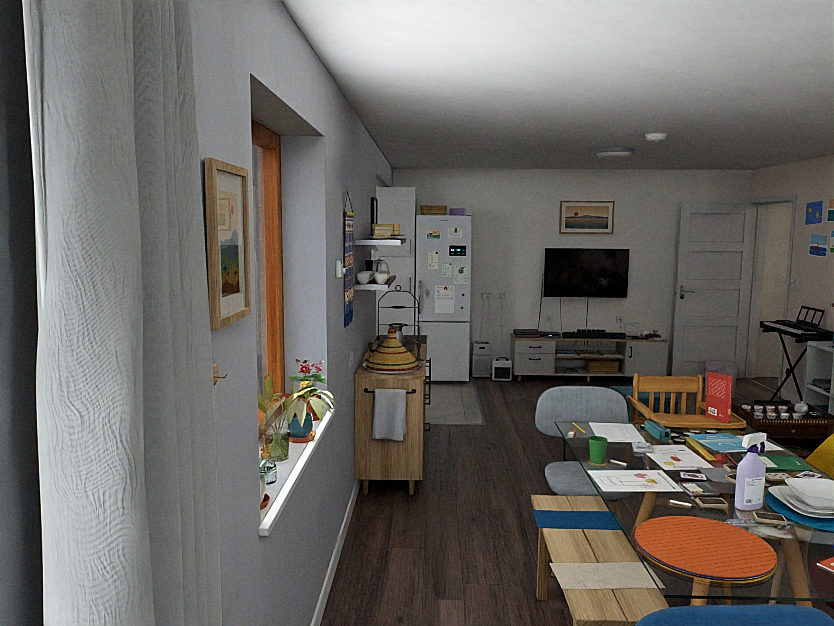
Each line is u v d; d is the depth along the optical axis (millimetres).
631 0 2050
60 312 643
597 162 6910
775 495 2344
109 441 662
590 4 2089
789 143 5320
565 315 7864
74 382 651
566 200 7690
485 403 6568
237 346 1657
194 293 958
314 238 2990
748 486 2263
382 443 4194
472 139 5226
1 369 751
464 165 7340
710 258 7578
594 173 7641
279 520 2139
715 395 3297
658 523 2135
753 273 7621
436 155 6372
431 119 4292
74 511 662
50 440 659
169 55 831
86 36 634
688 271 7595
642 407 3500
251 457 1798
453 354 7288
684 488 2446
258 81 1848
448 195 7721
